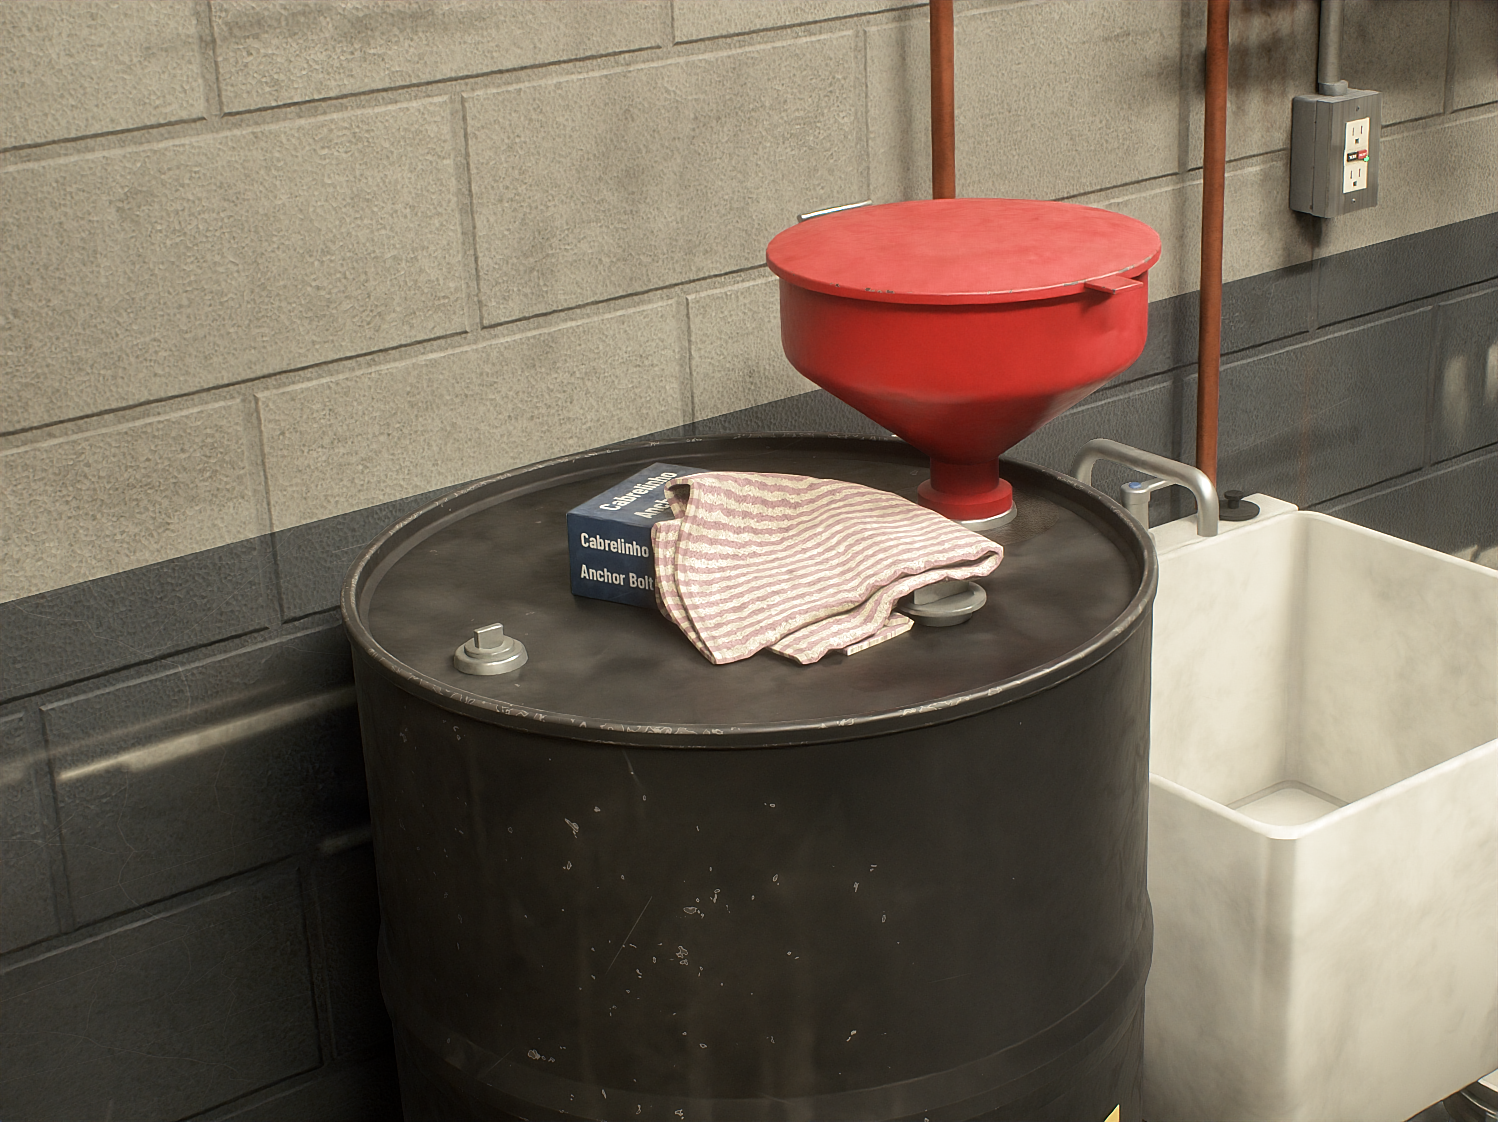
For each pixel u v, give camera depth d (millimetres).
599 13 1959
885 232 1770
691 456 1993
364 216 1882
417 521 1848
